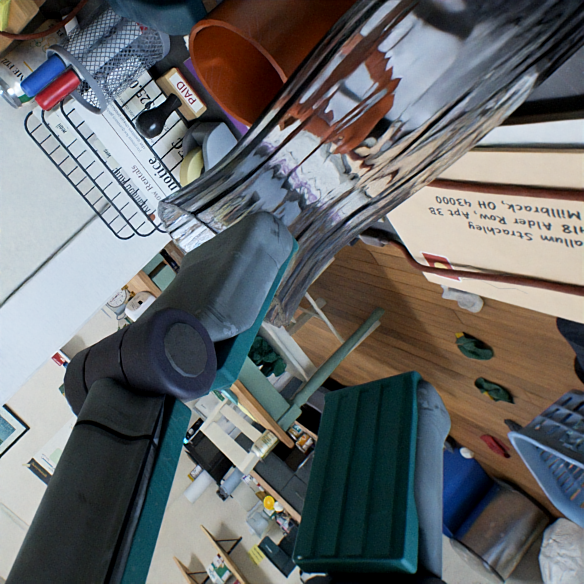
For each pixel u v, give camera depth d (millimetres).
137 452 78
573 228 334
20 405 4171
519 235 370
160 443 80
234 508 4308
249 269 110
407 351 2716
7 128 821
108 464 79
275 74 370
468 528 2954
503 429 2571
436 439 121
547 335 1809
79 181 868
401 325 2548
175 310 91
